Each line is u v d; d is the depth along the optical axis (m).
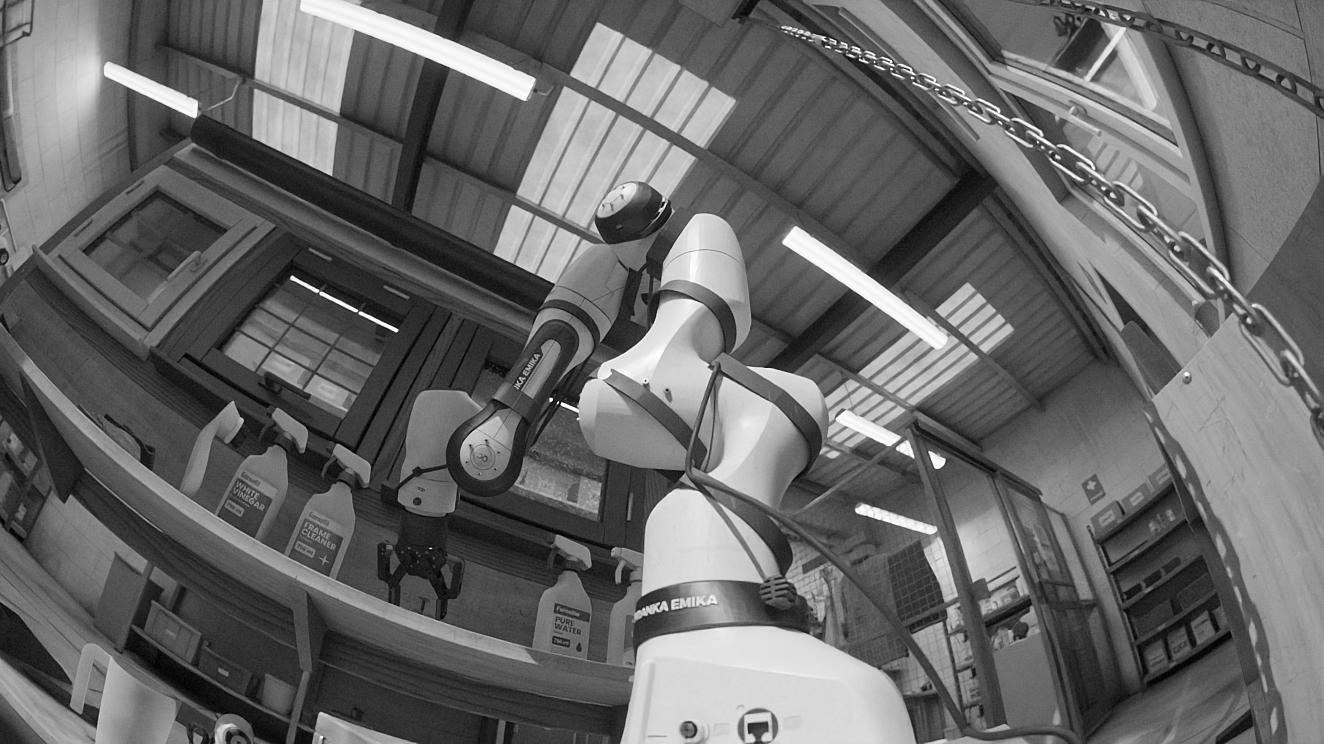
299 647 0.470
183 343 0.689
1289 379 0.069
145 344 0.613
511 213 3.327
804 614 0.277
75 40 0.867
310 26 2.212
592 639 0.856
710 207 3.196
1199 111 0.264
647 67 2.531
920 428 2.561
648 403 0.417
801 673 0.210
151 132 2.281
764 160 2.940
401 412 0.973
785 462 0.398
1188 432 0.163
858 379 4.089
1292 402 0.093
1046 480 3.915
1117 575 2.691
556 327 0.627
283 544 0.629
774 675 0.215
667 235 0.592
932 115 2.257
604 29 2.369
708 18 1.581
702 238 0.570
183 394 0.642
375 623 0.464
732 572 0.298
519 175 3.131
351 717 1.663
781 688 0.208
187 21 1.868
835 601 2.510
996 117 0.285
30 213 1.046
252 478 0.534
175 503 0.340
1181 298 0.847
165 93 1.646
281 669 1.808
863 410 4.675
